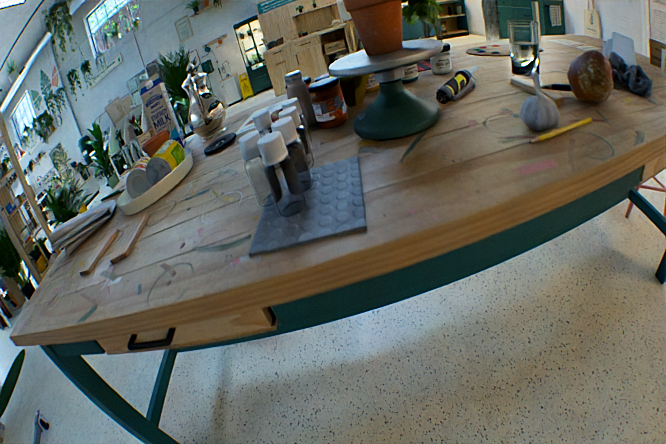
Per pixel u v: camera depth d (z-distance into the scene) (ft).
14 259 6.879
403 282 1.244
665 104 0.933
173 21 19.432
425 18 13.726
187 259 1.142
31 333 1.064
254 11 20.226
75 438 2.768
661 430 0.973
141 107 15.330
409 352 3.163
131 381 3.718
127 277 1.190
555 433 1.805
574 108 1.194
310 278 0.921
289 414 2.950
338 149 1.529
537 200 0.856
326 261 0.894
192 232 1.318
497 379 2.523
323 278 0.925
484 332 3.001
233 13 20.054
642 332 1.881
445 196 0.962
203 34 20.508
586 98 1.146
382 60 1.201
